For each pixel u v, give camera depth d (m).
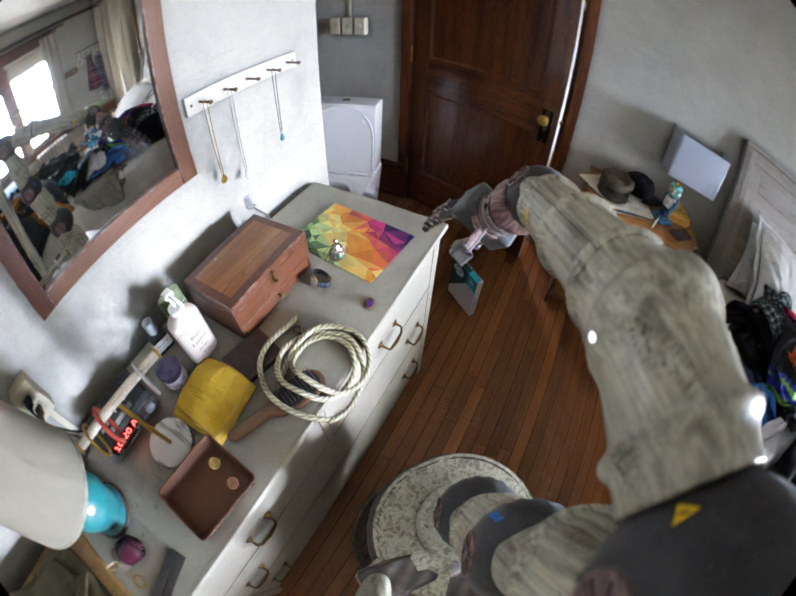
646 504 0.085
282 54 0.795
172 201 0.708
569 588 0.101
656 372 0.110
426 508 0.526
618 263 0.155
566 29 1.109
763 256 1.013
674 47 0.966
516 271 2.105
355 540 1.072
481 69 1.555
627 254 0.154
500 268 2.117
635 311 0.129
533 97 1.461
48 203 0.390
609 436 0.126
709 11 0.686
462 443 1.447
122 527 0.430
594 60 1.288
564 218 0.244
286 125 0.957
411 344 1.173
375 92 2.043
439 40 1.590
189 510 0.500
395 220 1.030
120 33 0.359
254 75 0.739
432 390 1.612
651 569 0.058
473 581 0.226
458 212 0.516
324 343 0.763
